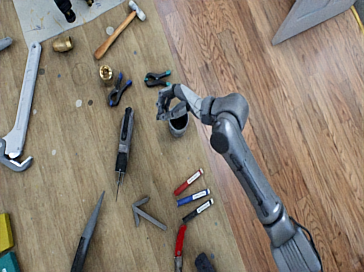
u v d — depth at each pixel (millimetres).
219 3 2052
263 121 1888
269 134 1873
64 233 825
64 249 816
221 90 1905
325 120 1938
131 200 865
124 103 929
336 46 2078
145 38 987
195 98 626
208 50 1960
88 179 865
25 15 959
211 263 850
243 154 541
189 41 1959
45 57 935
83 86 927
